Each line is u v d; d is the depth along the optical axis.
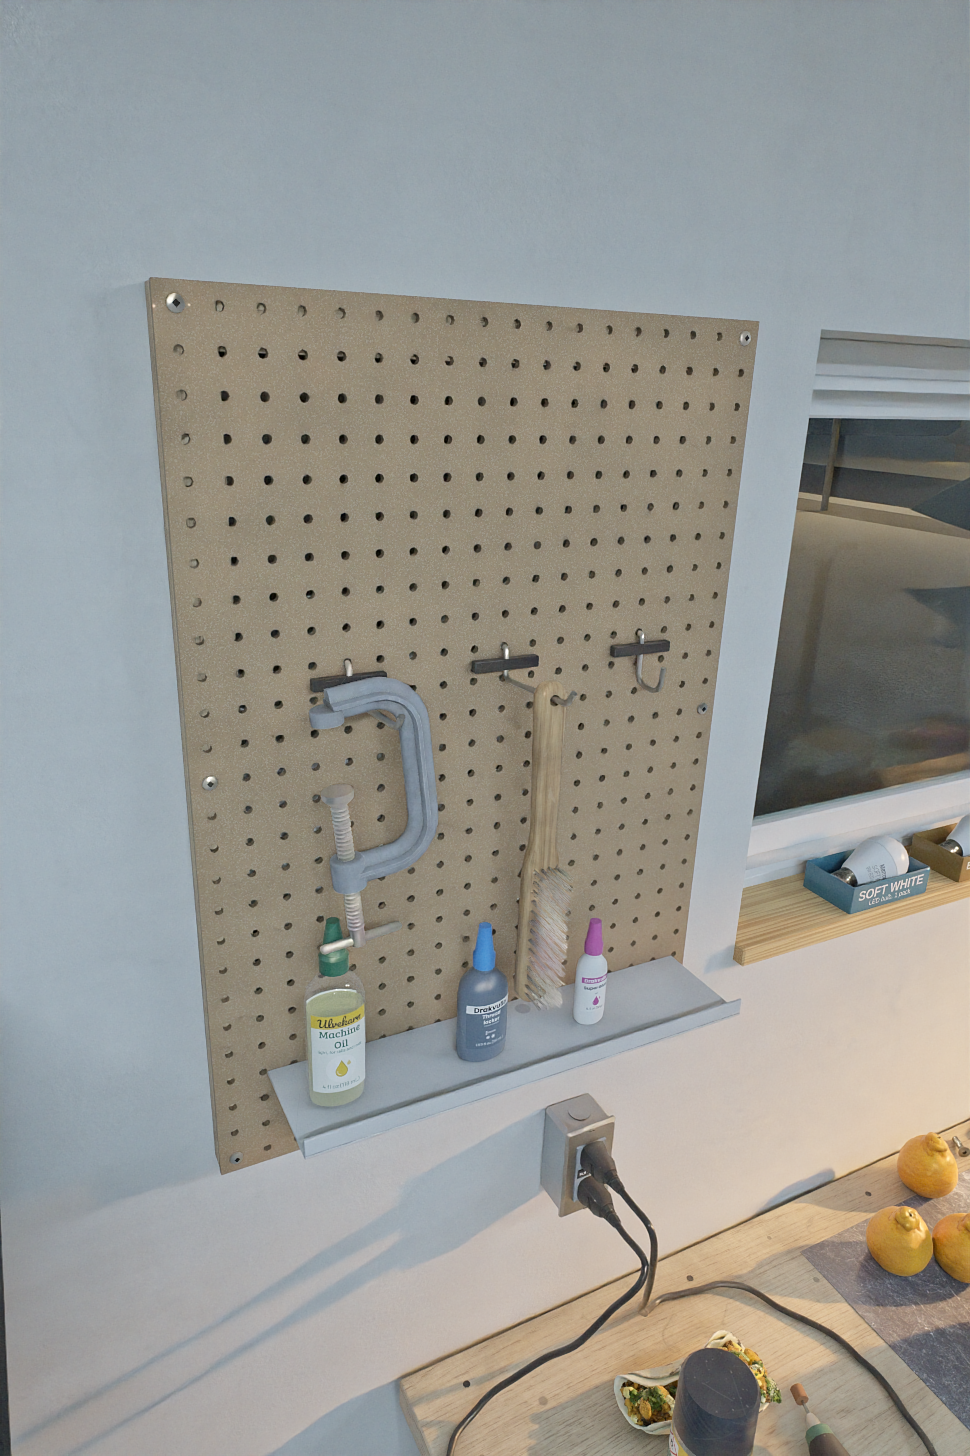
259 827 0.690
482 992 0.751
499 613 0.724
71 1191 0.744
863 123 0.761
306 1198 0.855
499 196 0.649
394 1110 0.704
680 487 0.762
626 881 0.874
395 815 0.739
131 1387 0.833
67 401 0.571
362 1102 0.731
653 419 0.731
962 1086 1.330
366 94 0.592
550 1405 0.945
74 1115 0.724
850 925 1.068
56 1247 0.754
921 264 0.833
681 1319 1.036
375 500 0.651
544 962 0.724
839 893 1.080
